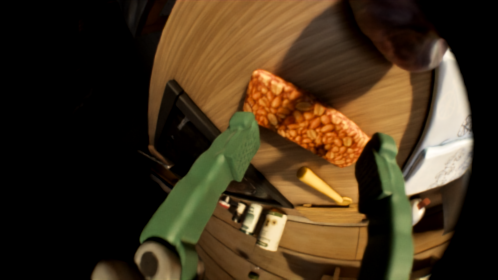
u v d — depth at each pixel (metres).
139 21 0.060
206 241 0.521
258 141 0.084
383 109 0.052
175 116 0.162
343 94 0.063
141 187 1.946
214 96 0.110
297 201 0.255
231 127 0.073
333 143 0.082
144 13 0.052
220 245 0.463
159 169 1.163
